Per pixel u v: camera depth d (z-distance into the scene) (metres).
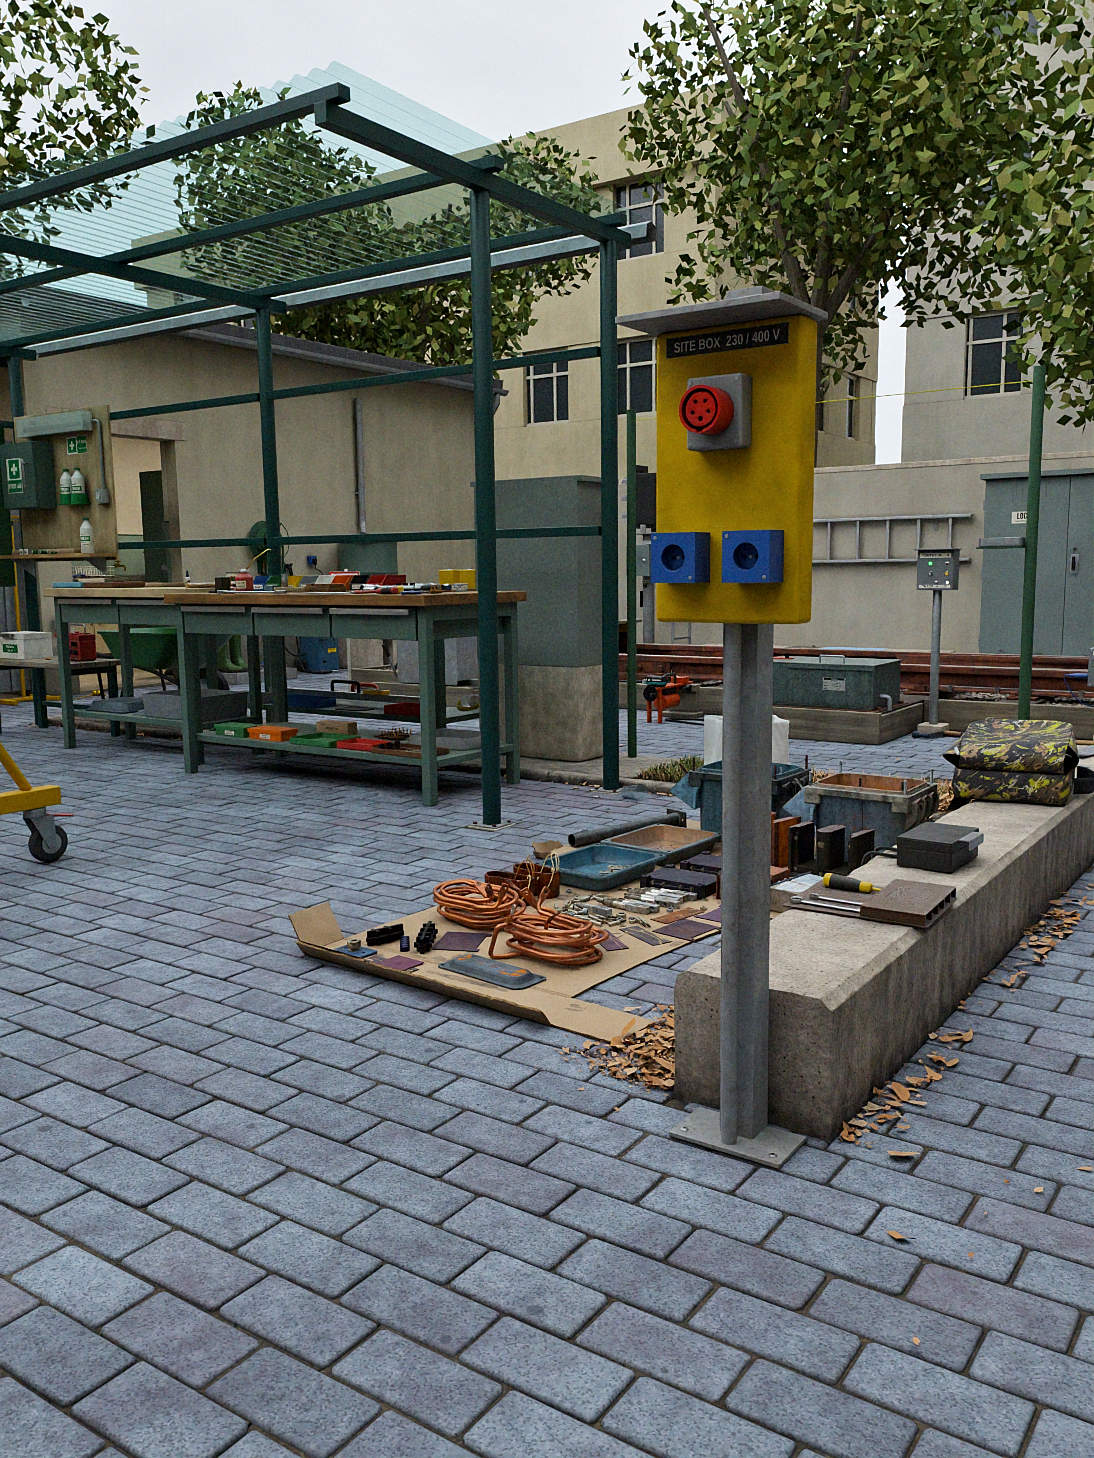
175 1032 2.450
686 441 1.792
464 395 12.969
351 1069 2.270
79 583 6.223
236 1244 1.680
